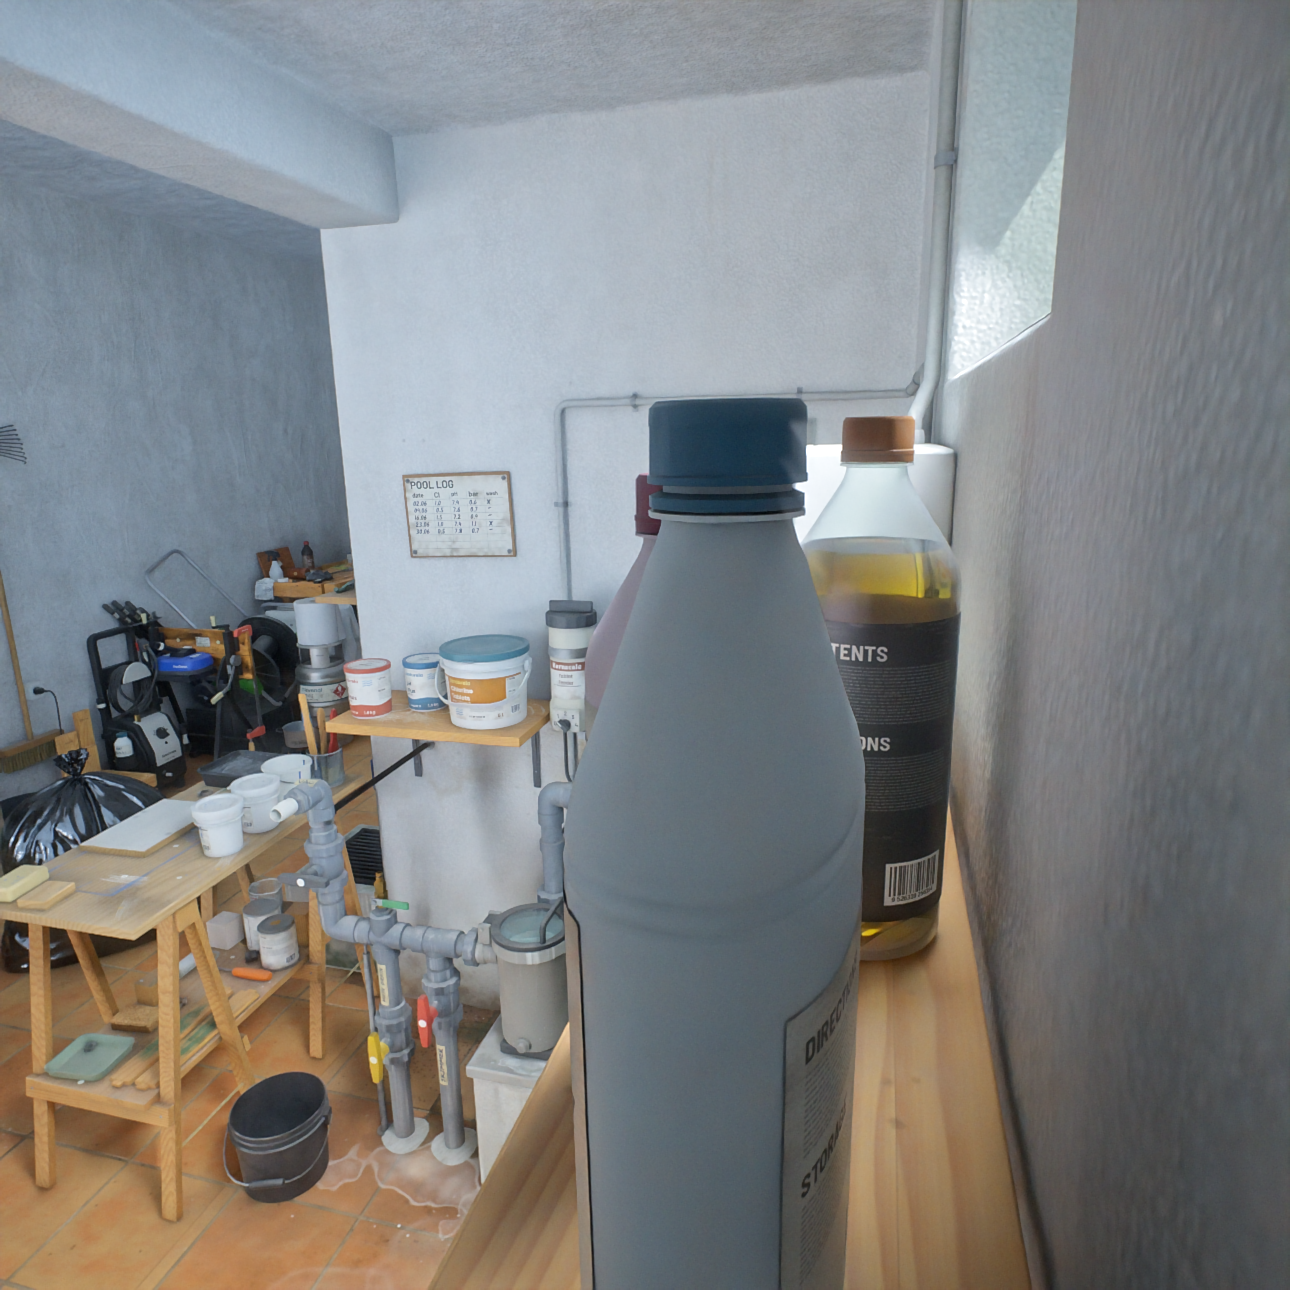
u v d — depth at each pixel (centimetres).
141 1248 190.6
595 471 219.4
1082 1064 25.1
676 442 17.4
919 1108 33.9
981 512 54.0
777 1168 17.4
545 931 186.9
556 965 190.9
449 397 224.9
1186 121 19.5
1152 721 20.1
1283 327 14.7
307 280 571.2
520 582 231.8
